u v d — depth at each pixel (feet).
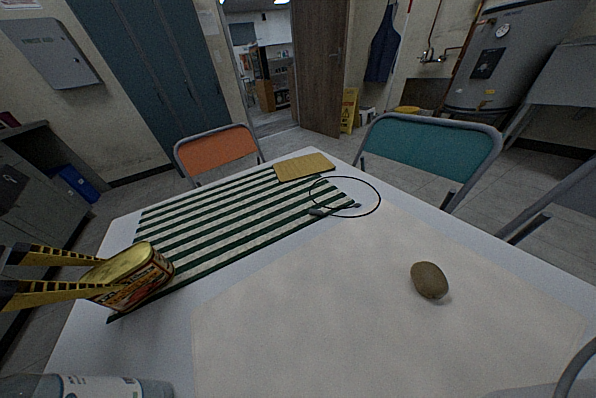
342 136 8.499
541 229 3.427
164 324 0.884
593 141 4.581
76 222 5.103
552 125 5.015
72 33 4.985
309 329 0.777
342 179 1.665
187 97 5.931
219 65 7.020
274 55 13.424
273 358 0.717
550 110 4.945
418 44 6.889
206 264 1.113
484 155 1.709
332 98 7.449
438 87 6.876
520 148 5.674
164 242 1.315
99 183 7.046
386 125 2.459
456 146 1.891
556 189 1.482
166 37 4.973
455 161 1.897
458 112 5.381
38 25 4.417
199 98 6.119
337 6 5.626
